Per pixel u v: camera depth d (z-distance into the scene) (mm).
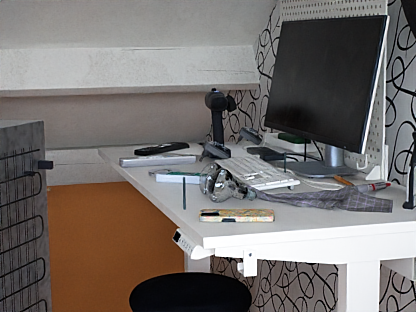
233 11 2948
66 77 2975
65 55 3009
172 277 2324
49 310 2430
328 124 2114
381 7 2066
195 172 2267
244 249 1554
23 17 2780
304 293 2830
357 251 1621
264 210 1701
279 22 2922
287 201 1807
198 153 2642
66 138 3743
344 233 1600
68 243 3865
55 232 3841
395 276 2196
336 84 2100
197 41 3120
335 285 2576
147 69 3065
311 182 2089
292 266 2926
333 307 2599
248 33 3110
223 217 1647
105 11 2822
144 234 3960
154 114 3648
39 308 2376
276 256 1574
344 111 2036
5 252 2158
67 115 3525
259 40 3136
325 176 2151
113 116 3603
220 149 2532
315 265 2723
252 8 2949
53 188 3809
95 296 3937
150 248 3978
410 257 1656
